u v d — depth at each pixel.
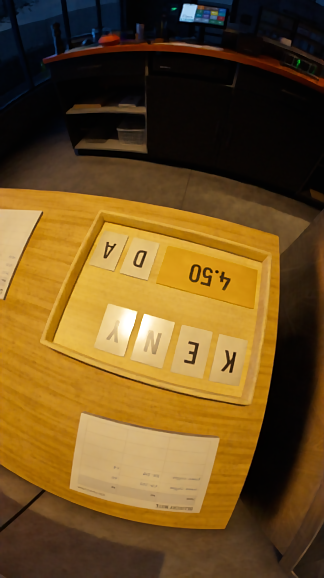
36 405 0.271
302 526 0.106
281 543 0.106
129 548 0.128
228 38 0.797
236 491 0.223
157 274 0.360
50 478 0.219
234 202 1.425
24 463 0.223
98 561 0.089
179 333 0.323
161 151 1.403
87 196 0.437
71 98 1.158
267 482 0.236
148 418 0.277
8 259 0.362
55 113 2.059
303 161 1.122
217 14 0.570
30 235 0.389
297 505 0.143
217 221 0.418
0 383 0.277
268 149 1.149
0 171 1.579
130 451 0.244
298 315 0.361
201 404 0.288
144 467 0.234
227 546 0.140
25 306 0.336
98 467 0.229
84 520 0.168
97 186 1.448
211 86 0.868
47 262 0.371
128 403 0.285
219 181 1.507
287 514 0.145
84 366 0.304
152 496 0.212
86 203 0.428
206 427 0.273
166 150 1.385
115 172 1.512
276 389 0.356
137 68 0.828
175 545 0.146
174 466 0.236
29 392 0.278
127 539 0.148
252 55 0.701
